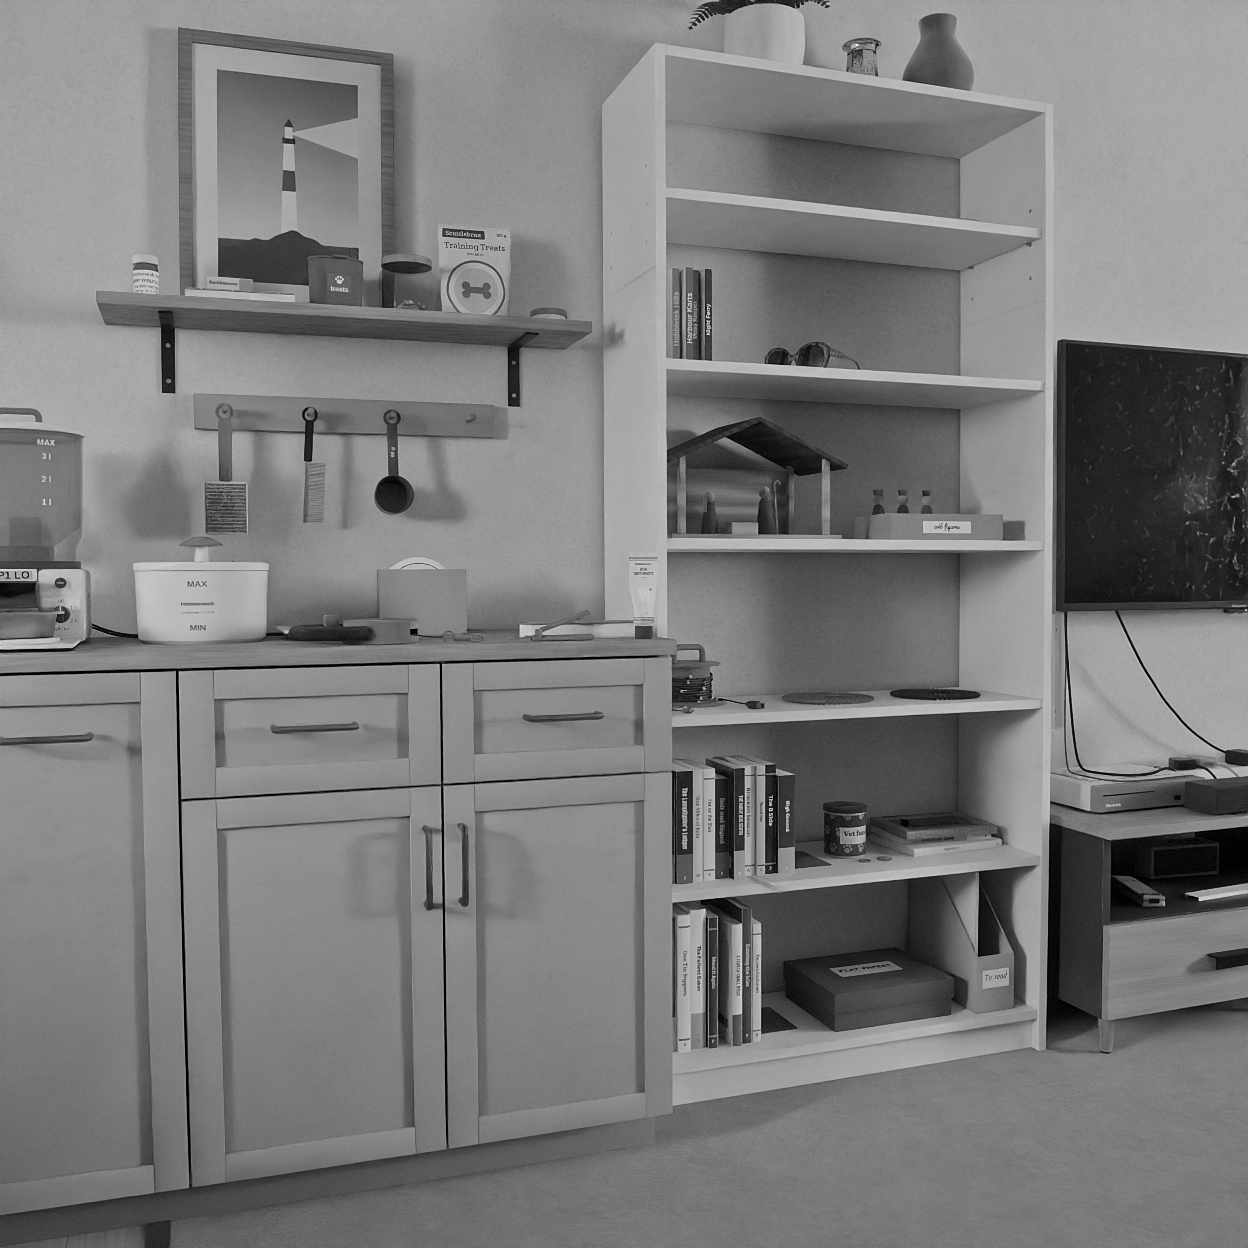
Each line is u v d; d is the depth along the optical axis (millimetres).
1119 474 2531
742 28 2127
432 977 1756
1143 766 2563
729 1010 2152
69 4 1962
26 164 1951
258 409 2067
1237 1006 2530
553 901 1820
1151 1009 2246
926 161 2474
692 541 2043
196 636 1768
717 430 2237
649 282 2031
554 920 1822
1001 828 2412
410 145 2153
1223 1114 2022
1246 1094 2099
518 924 1803
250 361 2077
